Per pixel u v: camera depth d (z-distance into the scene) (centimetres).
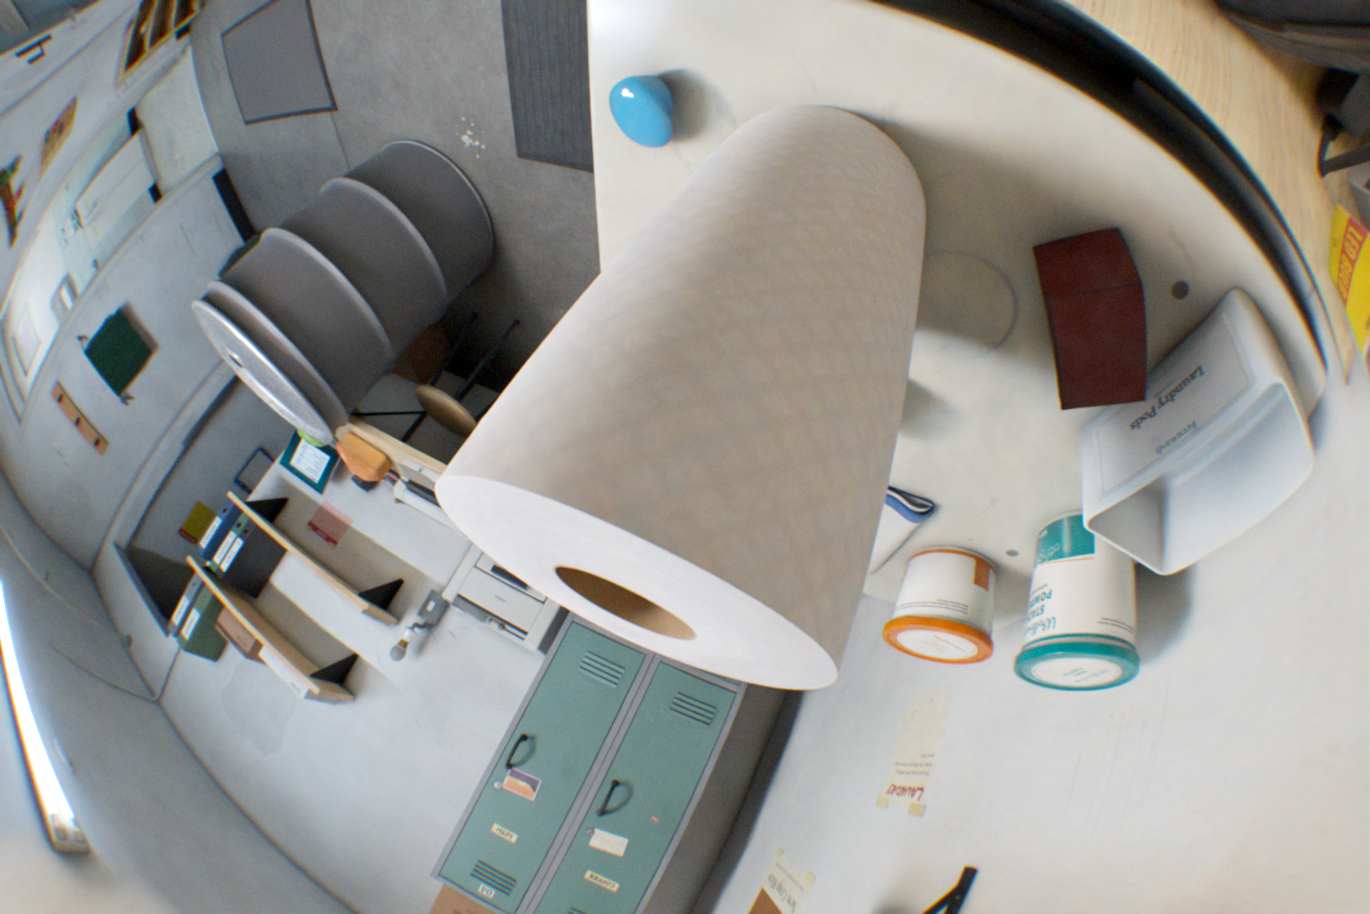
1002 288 23.3
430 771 142.3
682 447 9.4
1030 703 44.6
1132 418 21.8
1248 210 20.3
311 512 191.5
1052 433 28.9
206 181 174.6
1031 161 17.3
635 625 15.6
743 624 10.3
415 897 114.2
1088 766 29.9
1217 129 8.5
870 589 60.1
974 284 24.1
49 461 109.3
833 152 17.0
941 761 56.3
